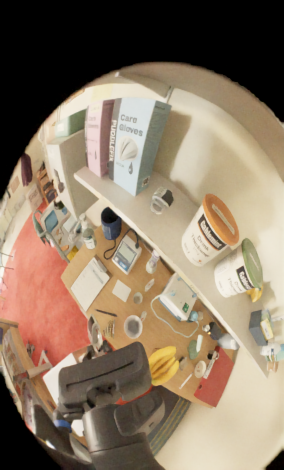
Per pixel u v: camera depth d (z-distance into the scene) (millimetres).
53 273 1052
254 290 299
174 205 292
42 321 848
